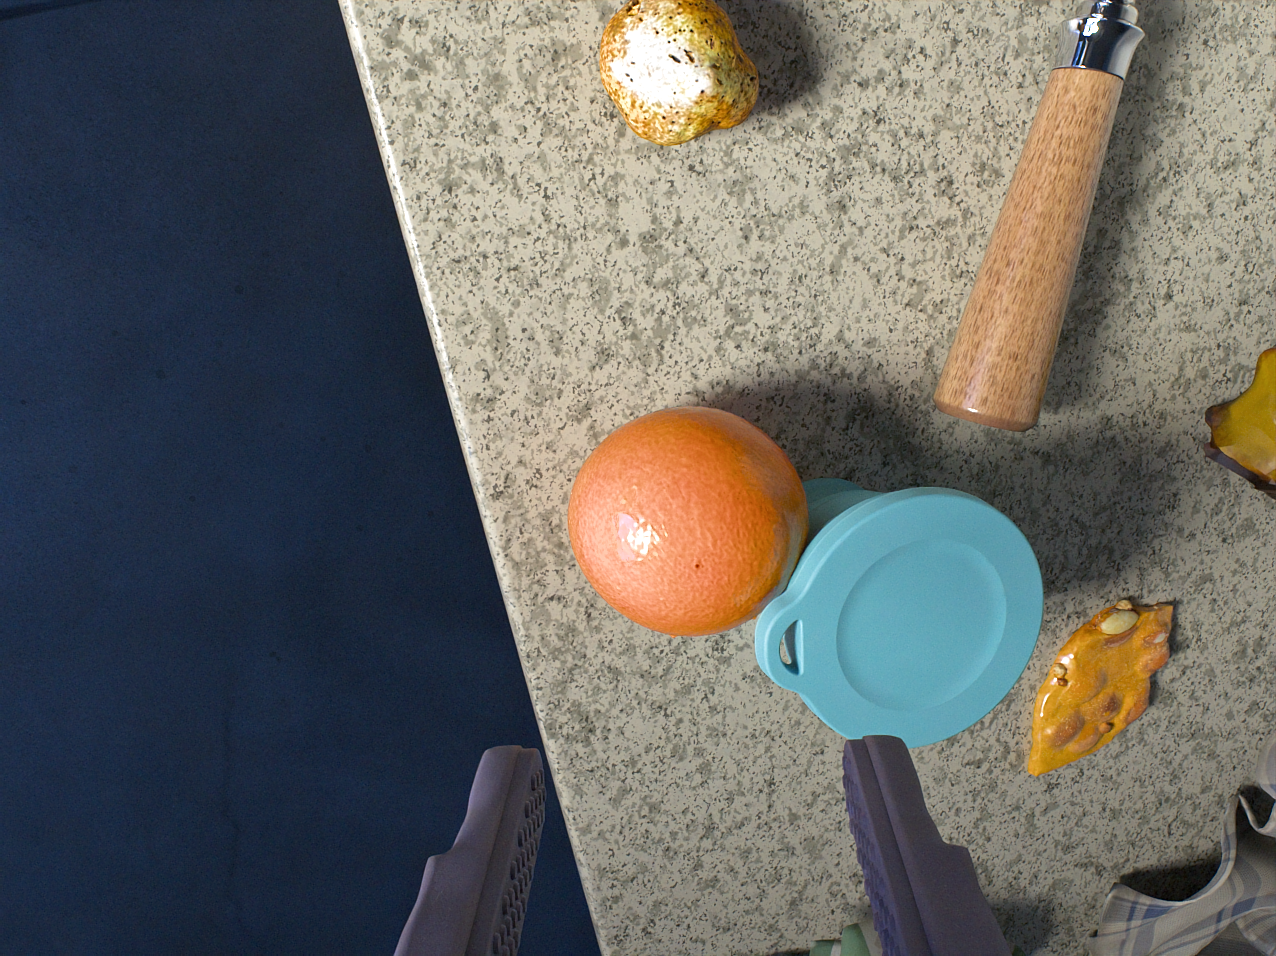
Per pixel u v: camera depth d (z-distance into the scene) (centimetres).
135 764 127.8
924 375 39.2
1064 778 45.8
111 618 122.5
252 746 130.4
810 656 32.0
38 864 128.5
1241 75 38.7
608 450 32.9
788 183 36.1
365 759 134.2
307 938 139.2
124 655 124.0
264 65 110.7
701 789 41.9
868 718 33.0
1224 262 40.7
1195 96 38.6
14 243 110.0
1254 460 39.9
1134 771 46.5
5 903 128.9
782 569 32.1
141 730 126.8
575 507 33.2
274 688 129.0
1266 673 46.7
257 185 113.6
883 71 35.8
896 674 32.9
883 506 31.3
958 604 32.7
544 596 38.2
